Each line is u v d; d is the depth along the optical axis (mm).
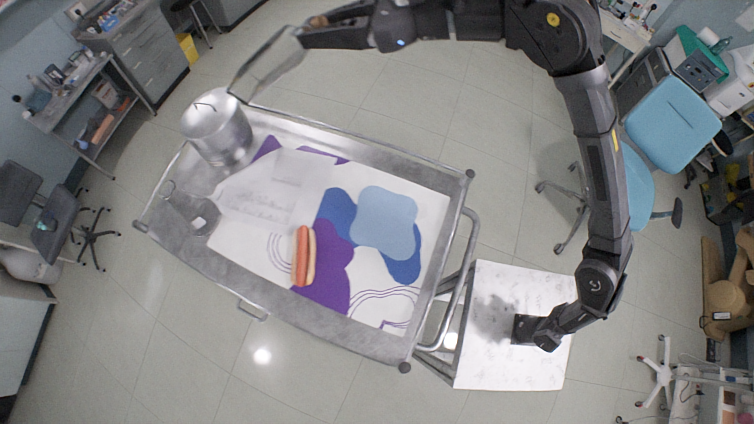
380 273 589
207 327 1306
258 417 1146
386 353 532
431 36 230
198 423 1092
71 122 1363
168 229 611
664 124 875
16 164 805
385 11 211
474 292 626
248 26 2247
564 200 1616
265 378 1230
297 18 2263
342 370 1266
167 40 1553
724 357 1119
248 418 1138
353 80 1913
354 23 234
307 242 581
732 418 615
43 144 1181
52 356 1089
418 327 511
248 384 1212
